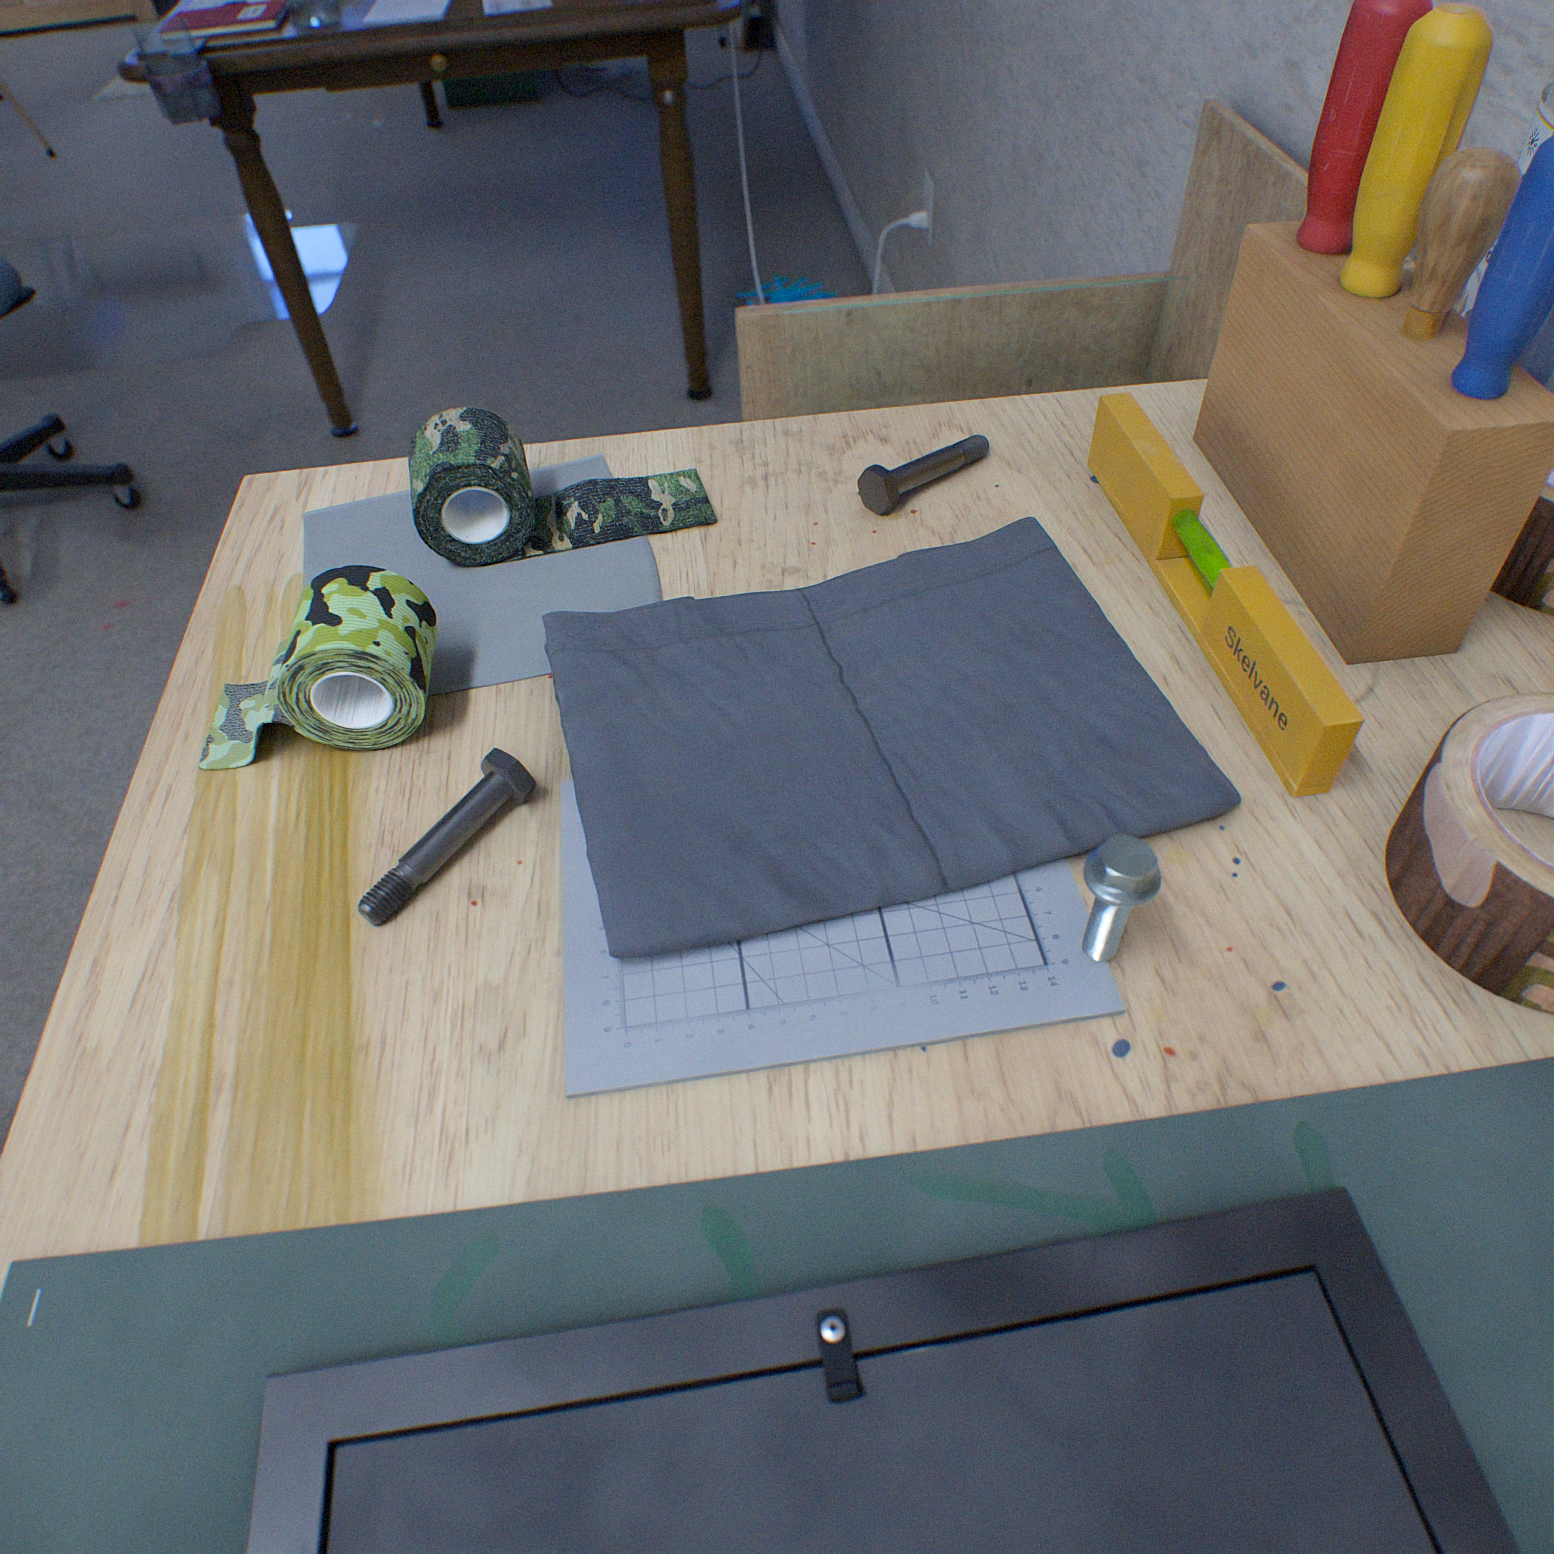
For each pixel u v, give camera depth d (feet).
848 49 8.835
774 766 1.381
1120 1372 0.897
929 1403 0.888
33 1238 1.058
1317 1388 0.881
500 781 1.370
